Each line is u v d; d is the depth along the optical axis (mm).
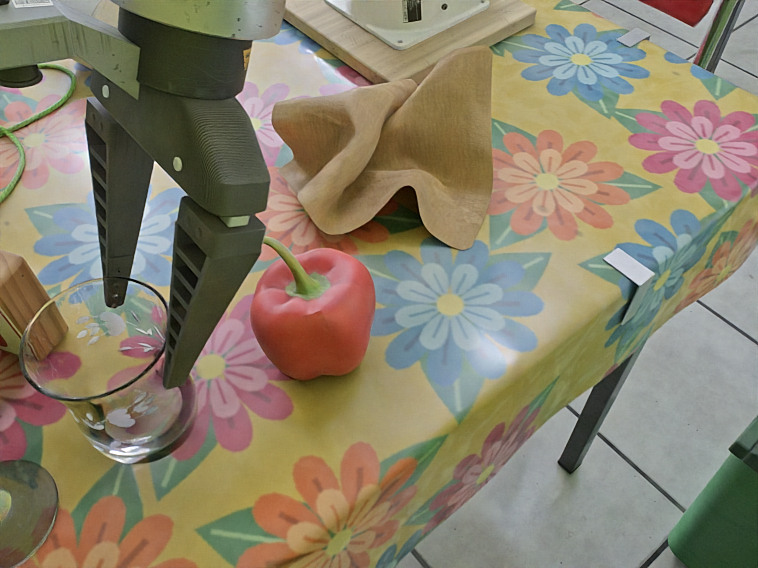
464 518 1147
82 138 618
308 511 402
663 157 589
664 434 1236
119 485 414
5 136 622
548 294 499
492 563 1101
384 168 583
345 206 551
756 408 1266
